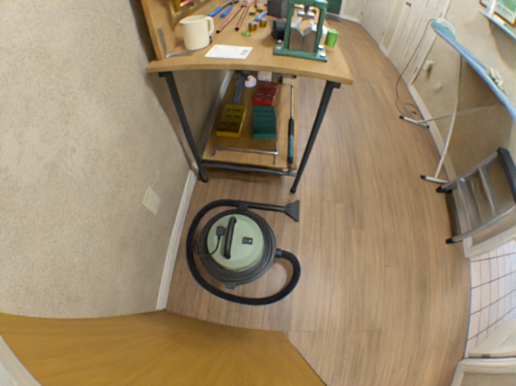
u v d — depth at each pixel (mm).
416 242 968
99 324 345
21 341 90
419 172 1200
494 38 373
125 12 333
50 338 158
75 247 344
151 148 665
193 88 933
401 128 1400
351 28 2572
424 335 696
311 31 419
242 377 292
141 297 643
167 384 205
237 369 330
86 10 215
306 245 987
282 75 1373
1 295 115
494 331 501
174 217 941
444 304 763
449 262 885
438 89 1231
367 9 2369
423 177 1154
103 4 250
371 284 880
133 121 531
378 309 814
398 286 860
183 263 940
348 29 2517
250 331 740
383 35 2065
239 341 565
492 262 817
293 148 1010
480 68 515
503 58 375
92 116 362
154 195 721
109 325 371
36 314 189
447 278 839
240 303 837
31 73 163
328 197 1108
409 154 1273
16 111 158
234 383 261
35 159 225
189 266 904
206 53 496
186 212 1061
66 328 229
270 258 747
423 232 994
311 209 1076
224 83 1471
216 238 686
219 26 614
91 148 381
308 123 1367
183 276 910
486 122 728
